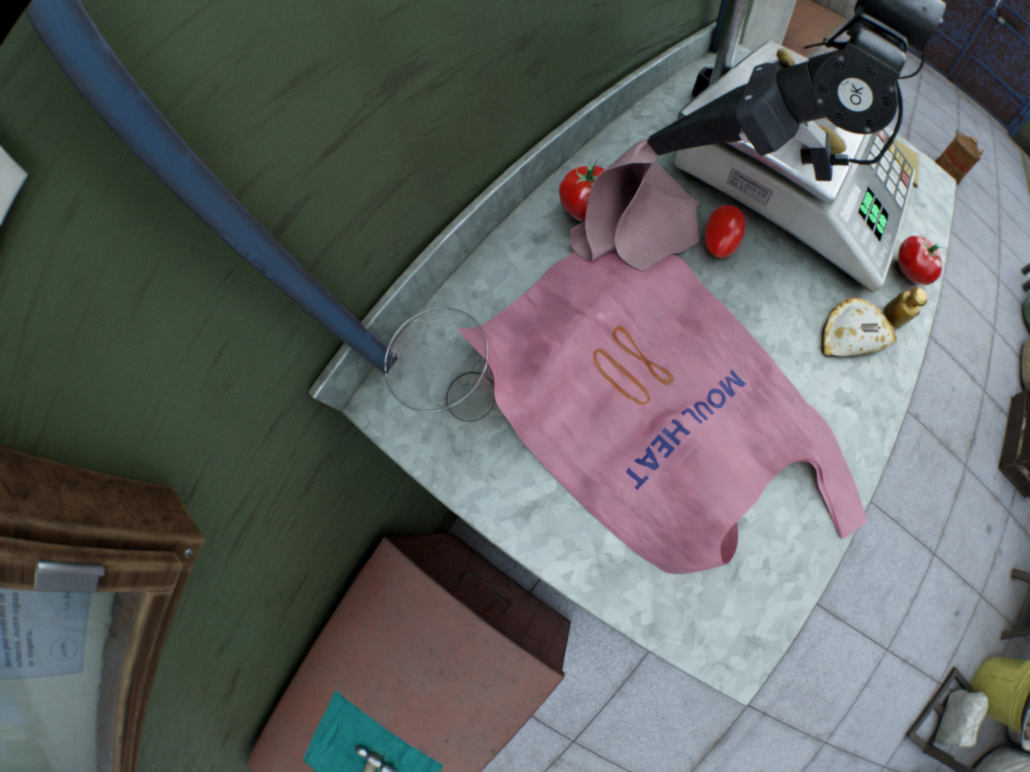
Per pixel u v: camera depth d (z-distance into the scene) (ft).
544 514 1.414
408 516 2.936
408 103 0.952
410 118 1.000
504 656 2.346
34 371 0.333
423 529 3.405
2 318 0.203
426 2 0.714
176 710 1.130
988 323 4.727
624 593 1.349
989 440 4.278
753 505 1.415
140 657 0.606
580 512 1.416
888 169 1.572
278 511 1.507
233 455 1.127
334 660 2.300
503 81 1.182
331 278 1.155
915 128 5.859
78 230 0.337
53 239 0.281
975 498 4.093
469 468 1.452
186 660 1.171
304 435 1.449
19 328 0.261
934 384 4.474
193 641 1.200
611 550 1.384
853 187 1.452
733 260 1.650
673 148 1.215
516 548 1.387
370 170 1.017
